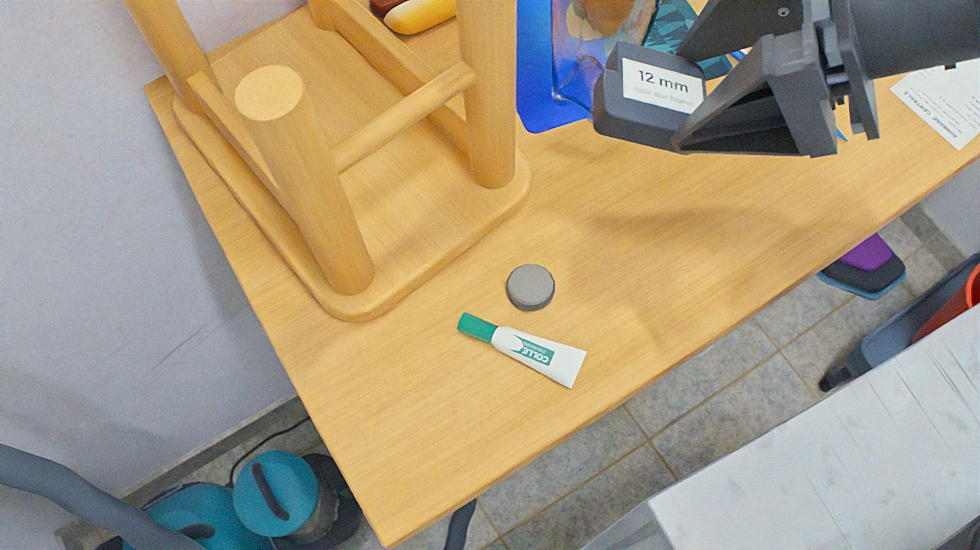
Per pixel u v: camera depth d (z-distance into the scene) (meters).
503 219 0.548
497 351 0.514
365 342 0.520
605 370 0.507
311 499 1.115
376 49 0.563
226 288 0.964
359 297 0.512
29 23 0.513
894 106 0.593
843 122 0.586
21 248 0.692
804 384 1.417
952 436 0.502
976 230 1.387
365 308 0.509
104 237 0.752
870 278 1.468
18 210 0.652
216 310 0.993
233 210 0.567
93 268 0.780
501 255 0.544
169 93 0.618
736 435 1.381
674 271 0.535
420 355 0.515
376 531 0.468
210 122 0.578
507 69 0.428
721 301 0.525
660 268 0.537
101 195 0.702
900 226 1.553
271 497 1.066
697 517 0.488
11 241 0.676
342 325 0.525
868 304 1.481
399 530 0.467
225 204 0.570
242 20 0.632
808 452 0.503
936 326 1.174
